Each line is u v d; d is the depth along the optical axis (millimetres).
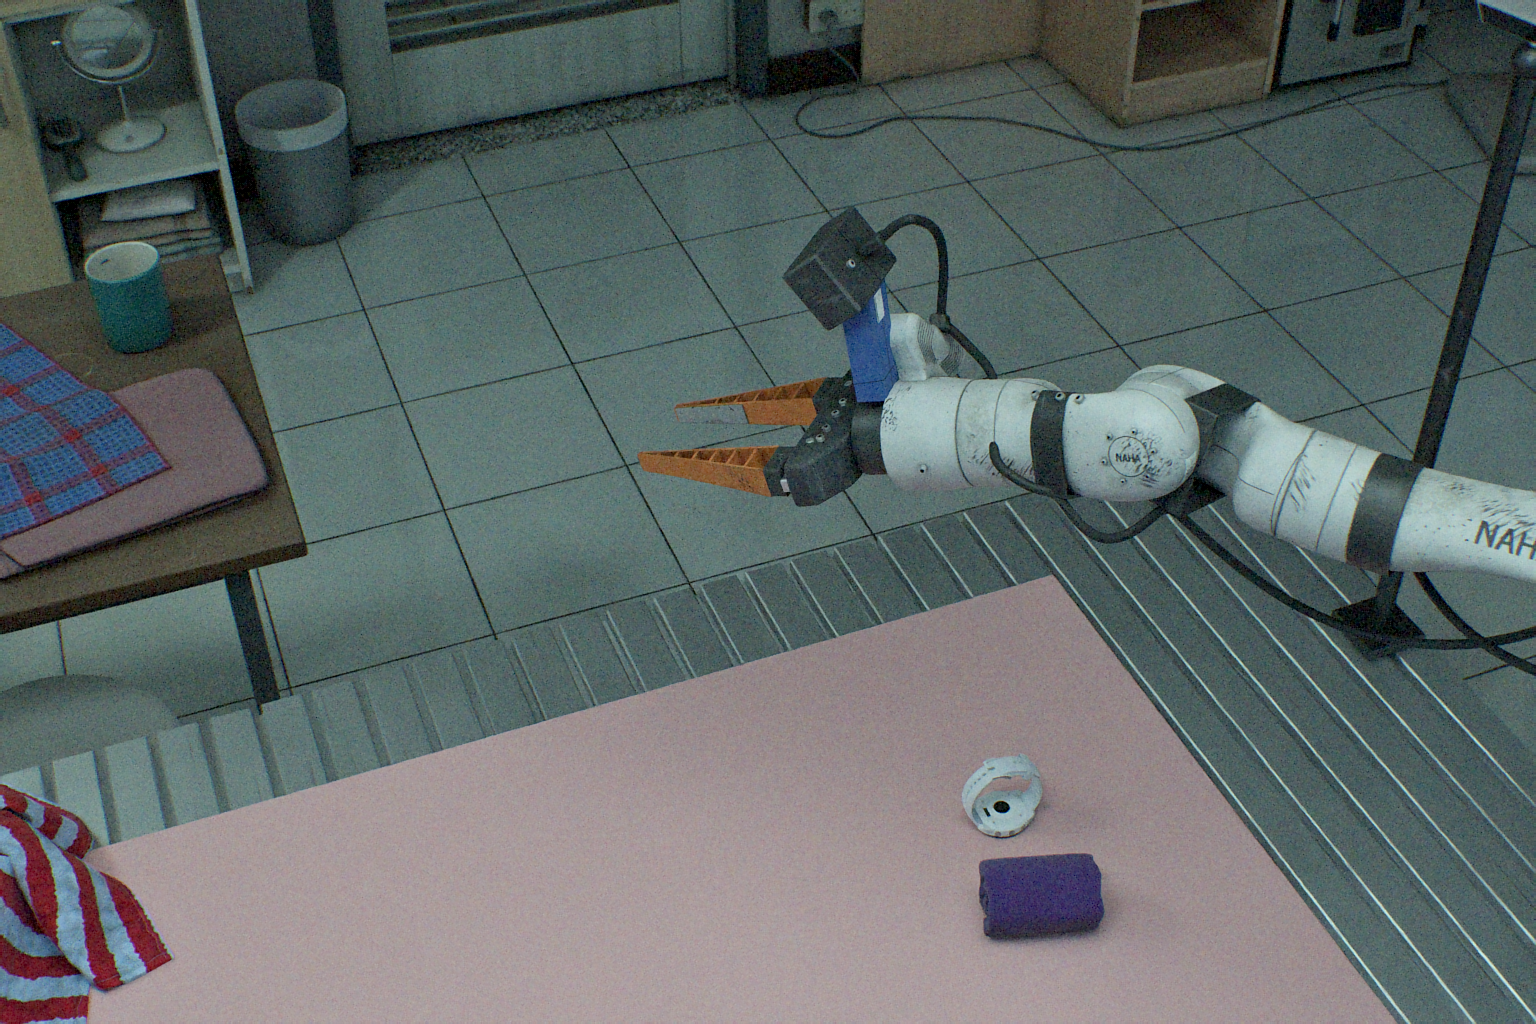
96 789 1543
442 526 2939
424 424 3136
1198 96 3913
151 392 1950
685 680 1639
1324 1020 1368
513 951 1419
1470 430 3115
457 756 1570
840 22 3911
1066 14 3974
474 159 3800
